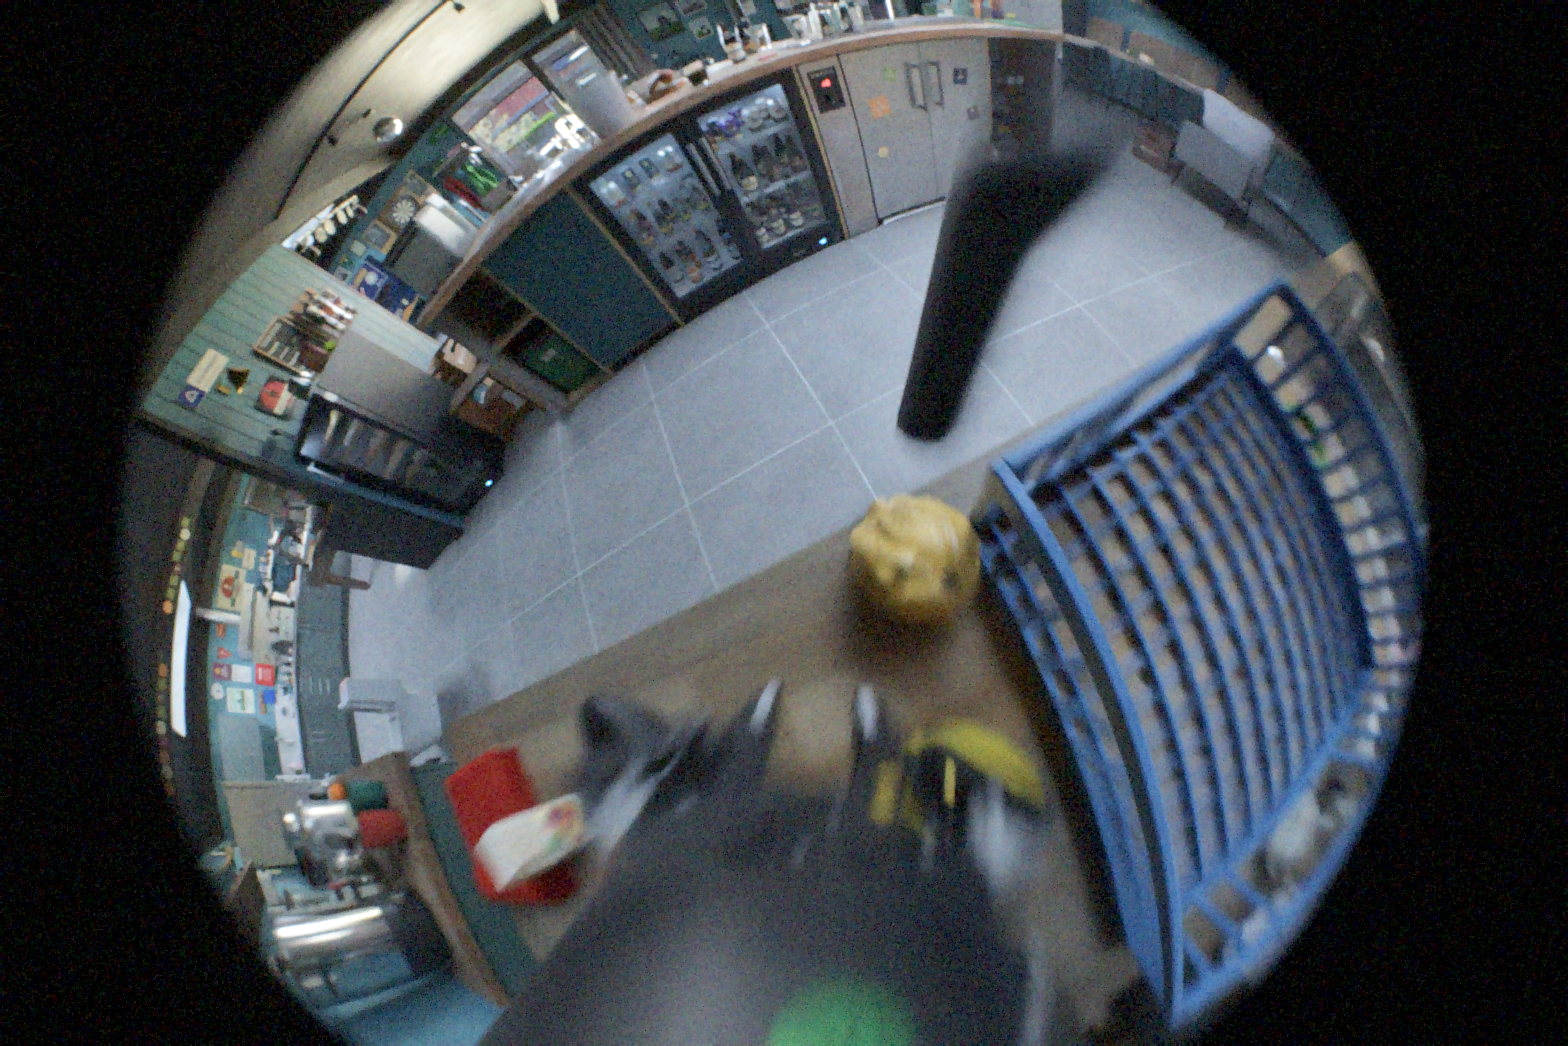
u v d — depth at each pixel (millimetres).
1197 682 131
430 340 2073
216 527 1357
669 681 262
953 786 132
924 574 165
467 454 1672
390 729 1512
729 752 95
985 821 72
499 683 1578
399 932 230
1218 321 86
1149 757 77
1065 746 158
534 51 1316
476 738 332
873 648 221
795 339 1399
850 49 563
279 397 744
